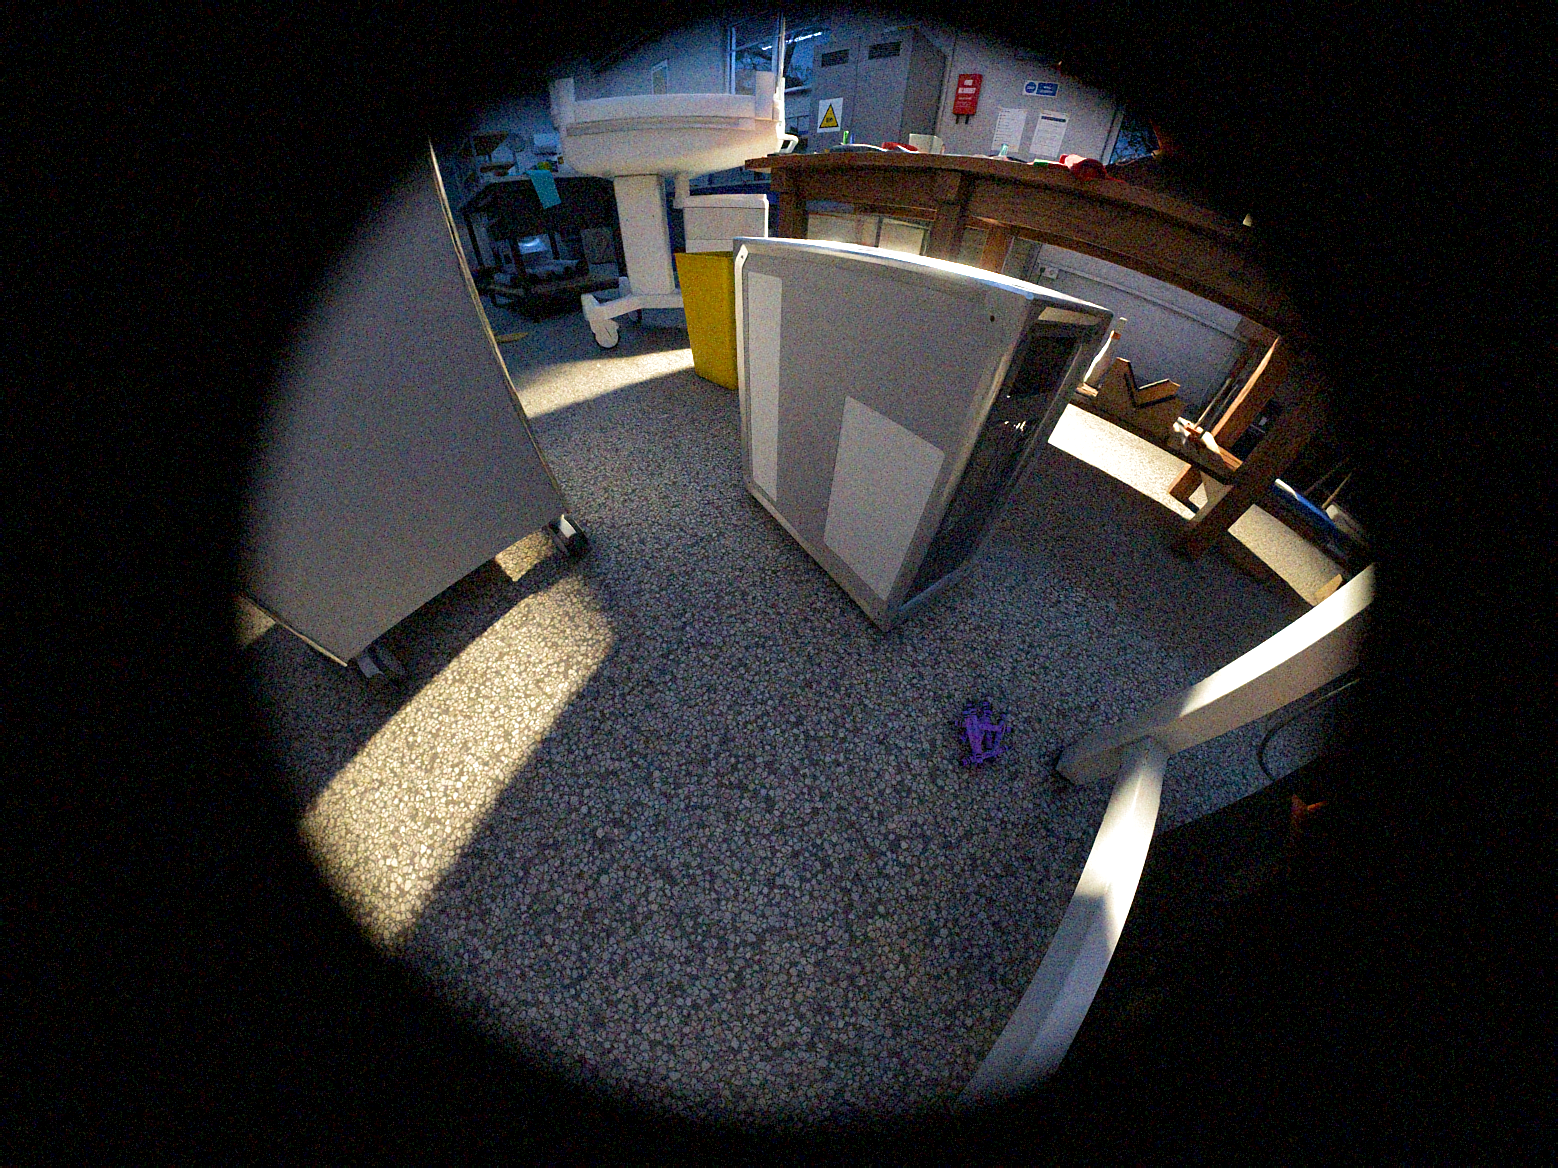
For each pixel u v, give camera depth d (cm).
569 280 219.1
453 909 27.3
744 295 48.9
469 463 41.6
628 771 41.0
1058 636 59.8
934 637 58.1
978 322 25.3
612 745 42.8
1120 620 63.4
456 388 35.9
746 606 59.5
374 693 41.4
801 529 66.0
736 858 35.9
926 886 34.9
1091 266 191.9
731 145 98.9
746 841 37.2
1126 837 23.9
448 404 36.0
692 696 48.5
